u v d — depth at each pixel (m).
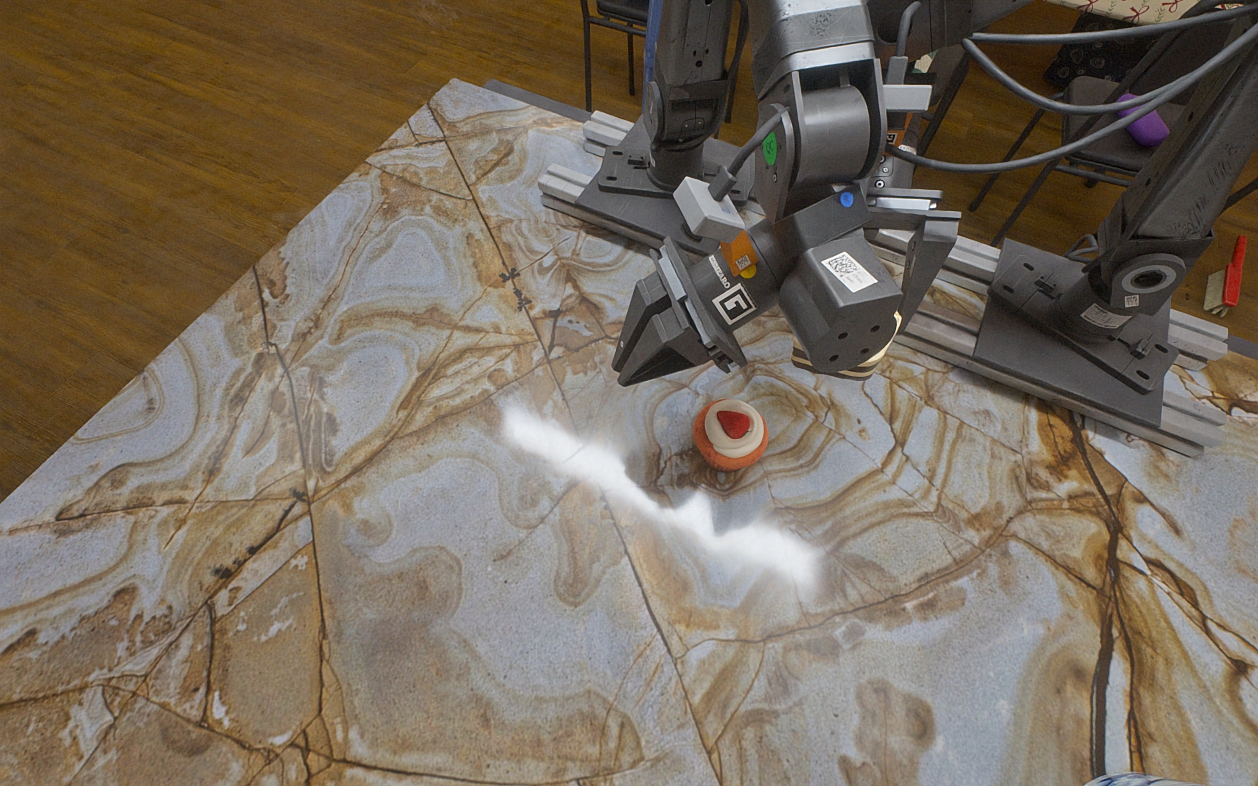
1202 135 0.418
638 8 1.502
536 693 0.495
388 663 0.504
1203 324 0.639
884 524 0.569
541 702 0.492
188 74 2.055
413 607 0.526
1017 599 0.537
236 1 2.271
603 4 1.517
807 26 0.320
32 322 1.553
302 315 0.674
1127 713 0.495
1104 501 0.583
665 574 0.543
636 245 0.732
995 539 0.563
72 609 0.521
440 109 0.850
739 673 0.505
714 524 0.566
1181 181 0.442
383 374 0.639
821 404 0.630
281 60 2.100
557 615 0.525
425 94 2.023
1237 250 1.648
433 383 0.635
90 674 0.496
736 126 1.970
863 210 0.372
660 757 0.474
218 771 0.465
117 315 1.568
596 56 2.141
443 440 0.603
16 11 2.217
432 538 0.555
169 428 0.605
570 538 0.557
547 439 0.606
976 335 0.635
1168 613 0.534
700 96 0.571
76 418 1.423
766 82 0.348
